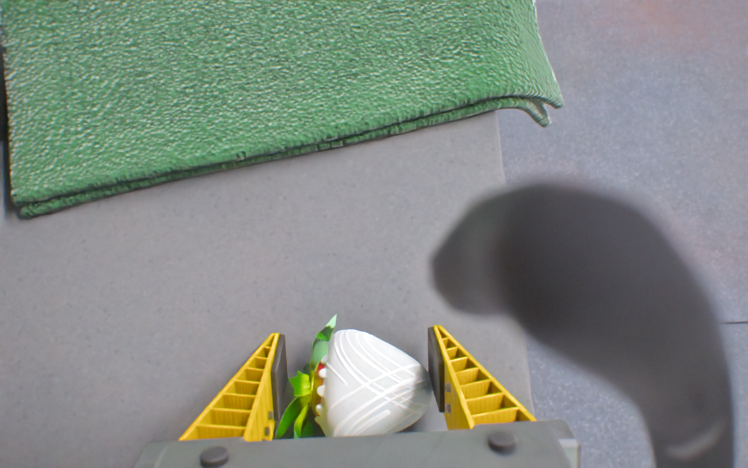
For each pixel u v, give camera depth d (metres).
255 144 0.292
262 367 0.230
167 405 0.262
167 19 0.318
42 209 0.287
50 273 0.282
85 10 0.320
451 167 0.300
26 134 0.294
